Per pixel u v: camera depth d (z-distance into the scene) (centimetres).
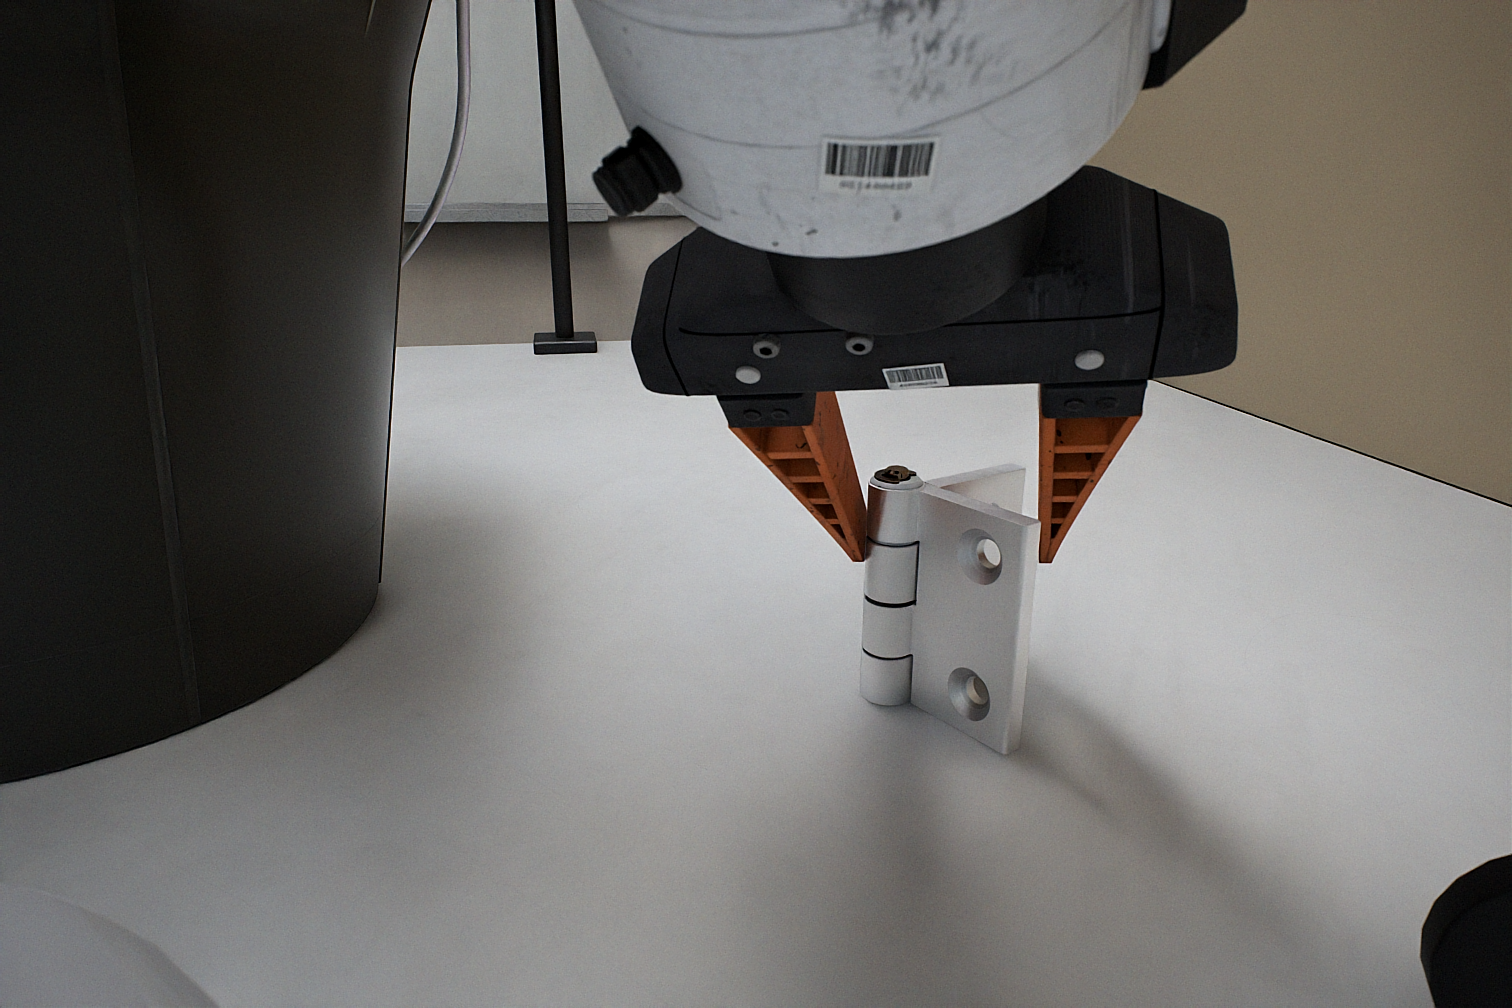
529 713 33.0
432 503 53.4
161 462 28.1
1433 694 34.4
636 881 25.3
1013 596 29.2
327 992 21.9
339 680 35.1
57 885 25.1
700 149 14.2
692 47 12.5
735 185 14.5
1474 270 54.9
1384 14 59.8
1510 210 52.7
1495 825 27.6
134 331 26.5
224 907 24.4
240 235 28.0
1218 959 22.9
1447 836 27.2
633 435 67.0
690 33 12.3
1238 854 26.4
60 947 9.6
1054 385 22.6
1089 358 20.7
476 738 31.5
